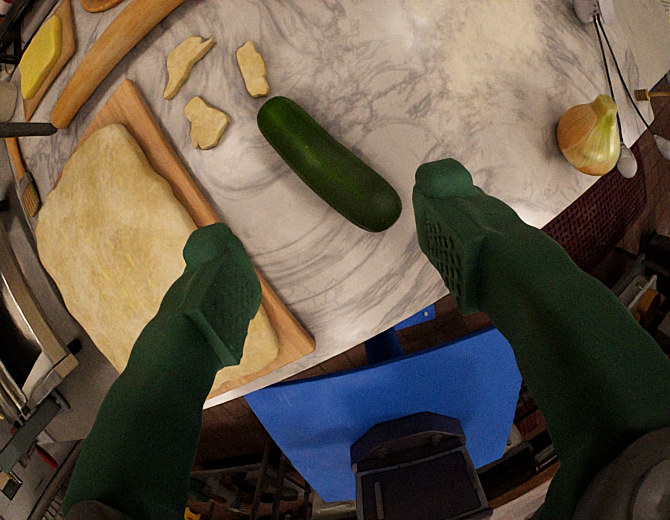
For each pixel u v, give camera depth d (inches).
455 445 13.61
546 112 8.37
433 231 2.75
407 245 10.11
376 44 8.09
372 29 7.91
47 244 8.92
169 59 7.81
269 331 9.82
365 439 15.89
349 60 8.30
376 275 10.47
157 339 2.01
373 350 27.67
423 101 8.63
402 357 14.72
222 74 8.45
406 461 13.82
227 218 9.95
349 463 17.75
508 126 8.69
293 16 7.80
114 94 7.91
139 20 6.44
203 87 8.57
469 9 7.36
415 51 8.10
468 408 15.86
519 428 63.15
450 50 7.99
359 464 14.65
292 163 7.83
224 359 2.53
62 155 9.12
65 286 9.44
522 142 8.83
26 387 10.87
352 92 8.64
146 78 8.35
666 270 27.32
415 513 9.81
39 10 18.44
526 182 9.27
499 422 16.62
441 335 52.06
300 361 11.70
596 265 47.08
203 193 9.70
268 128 7.67
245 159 9.34
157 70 8.28
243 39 8.06
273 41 8.10
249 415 60.06
